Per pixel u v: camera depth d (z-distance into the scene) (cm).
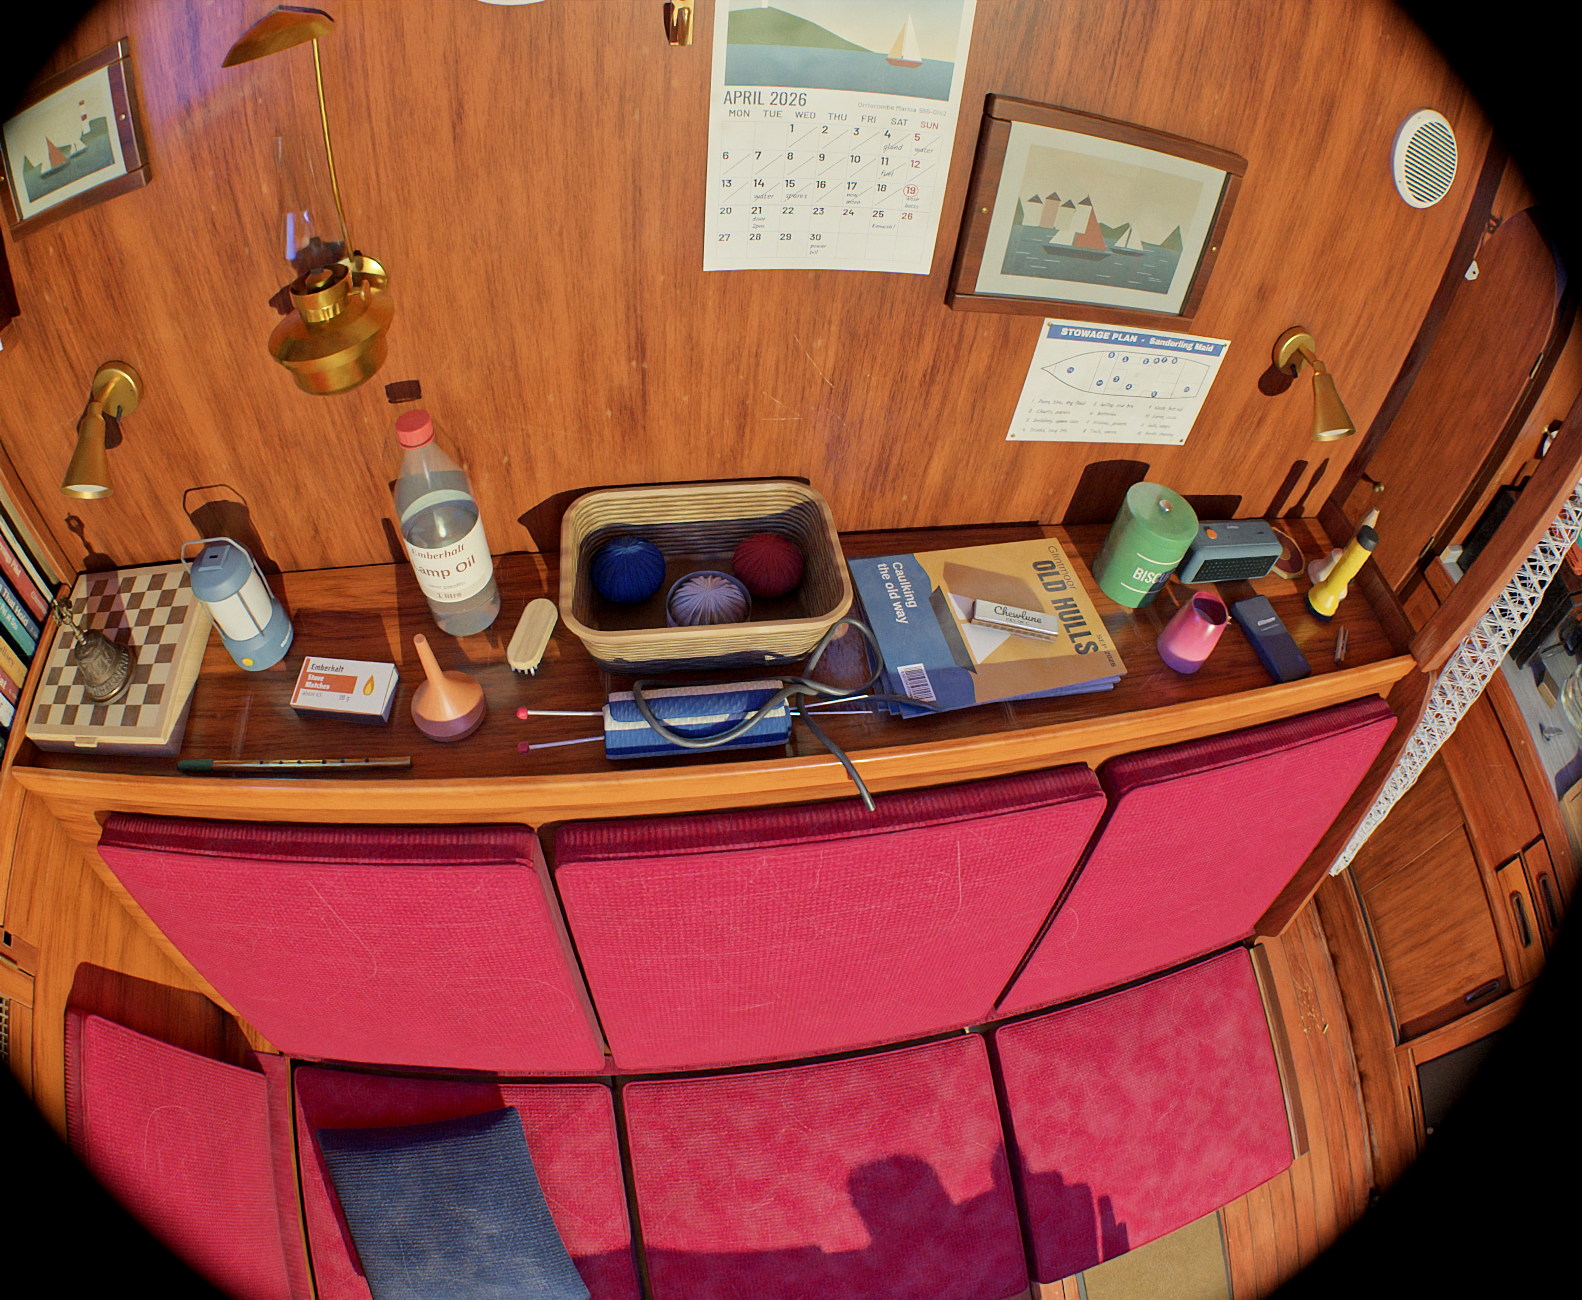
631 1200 98.3
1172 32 50.5
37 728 65.9
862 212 65.7
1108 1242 84.7
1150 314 74.9
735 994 90.4
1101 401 86.2
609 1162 96.9
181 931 74.8
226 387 68.1
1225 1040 107.3
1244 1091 100.0
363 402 73.6
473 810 73.5
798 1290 82.4
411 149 54.5
